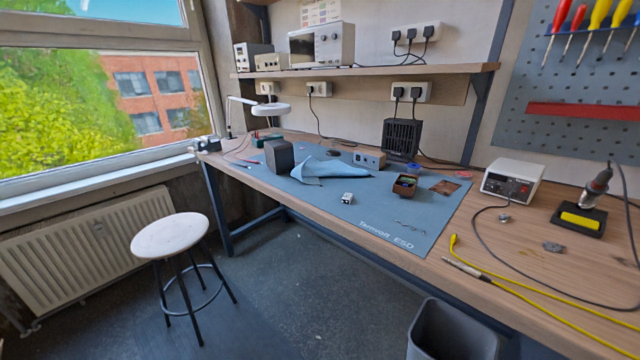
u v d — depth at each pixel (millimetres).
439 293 1212
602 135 691
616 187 720
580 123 713
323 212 691
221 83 1747
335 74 903
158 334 1245
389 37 1035
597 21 610
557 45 693
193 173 1795
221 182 1993
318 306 1361
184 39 1537
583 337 352
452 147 1008
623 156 677
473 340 949
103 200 1433
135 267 1556
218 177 1960
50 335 1266
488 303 420
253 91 1681
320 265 1647
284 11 1402
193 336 1228
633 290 420
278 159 912
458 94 771
